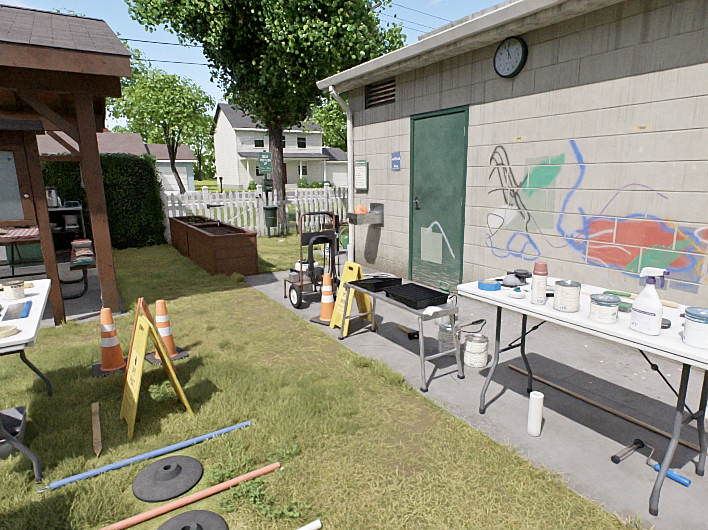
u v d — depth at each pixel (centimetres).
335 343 357.0
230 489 192.7
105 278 424.6
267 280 569.9
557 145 365.4
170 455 216.5
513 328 383.4
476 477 198.1
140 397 267.0
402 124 534.0
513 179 406.7
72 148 713.0
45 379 269.1
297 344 356.0
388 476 197.1
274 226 909.3
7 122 358.8
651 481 192.9
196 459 210.5
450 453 211.8
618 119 322.1
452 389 277.1
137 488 190.6
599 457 209.5
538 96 374.7
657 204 307.1
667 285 308.2
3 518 175.7
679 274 300.8
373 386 282.8
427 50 437.3
